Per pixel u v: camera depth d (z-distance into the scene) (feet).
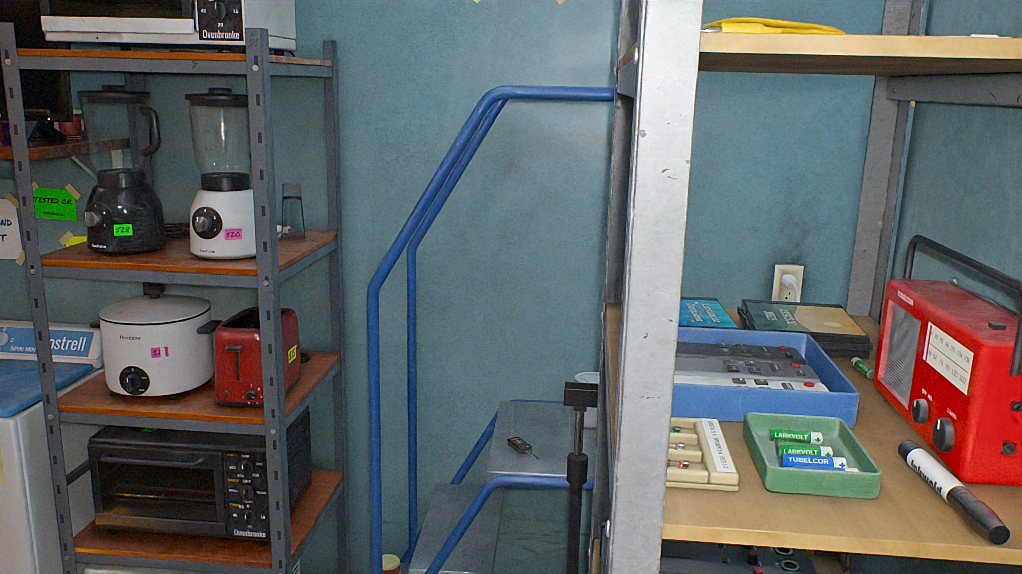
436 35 6.832
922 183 3.310
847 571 4.180
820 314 3.348
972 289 2.465
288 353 6.453
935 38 1.599
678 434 2.285
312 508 7.124
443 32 6.820
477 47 6.823
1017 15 2.612
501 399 7.550
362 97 7.014
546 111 6.892
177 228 7.093
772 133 6.757
